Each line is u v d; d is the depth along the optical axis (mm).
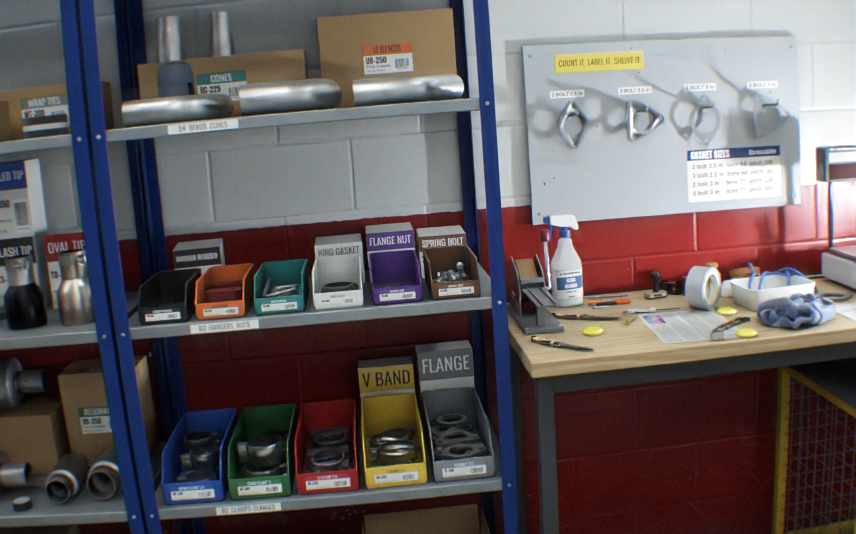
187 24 2433
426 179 2565
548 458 2130
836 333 2086
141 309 2075
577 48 2515
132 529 2149
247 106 2058
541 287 2409
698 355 2064
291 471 2247
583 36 2530
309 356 2626
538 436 2131
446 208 2584
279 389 2636
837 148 2447
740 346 2069
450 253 2354
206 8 2430
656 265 2666
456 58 2501
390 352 2644
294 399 2645
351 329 2622
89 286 2144
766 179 2628
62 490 2253
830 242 2575
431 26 2376
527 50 2505
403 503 2731
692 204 2622
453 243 2399
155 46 2435
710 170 2608
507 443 2189
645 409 2744
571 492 2772
